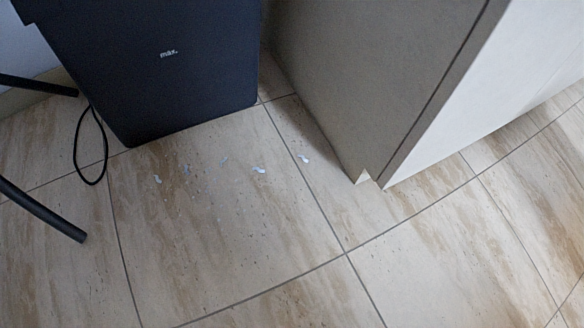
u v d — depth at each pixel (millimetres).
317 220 501
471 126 410
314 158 566
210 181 523
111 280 411
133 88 424
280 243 475
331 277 452
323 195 527
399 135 364
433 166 579
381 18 309
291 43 568
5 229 419
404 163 386
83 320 368
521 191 565
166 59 412
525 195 561
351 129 476
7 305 348
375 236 493
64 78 586
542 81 430
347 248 479
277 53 666
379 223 506
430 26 250
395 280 454
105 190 492
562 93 799
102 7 290
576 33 307
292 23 528
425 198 539
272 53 697
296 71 603
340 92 465
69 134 548
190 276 432
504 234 508
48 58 528
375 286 447
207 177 526
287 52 604
